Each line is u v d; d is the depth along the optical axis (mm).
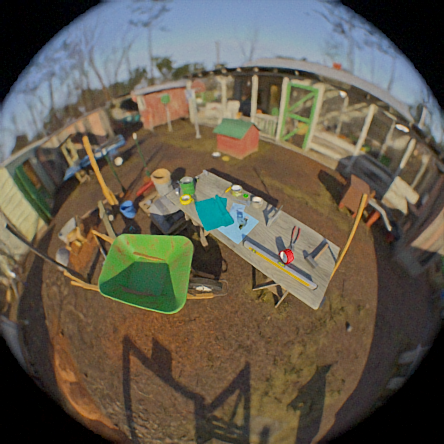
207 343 1133
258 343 1108
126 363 869
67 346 716
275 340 1107
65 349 663
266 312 1320
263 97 5742
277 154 3572
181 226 2080
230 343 1130
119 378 701
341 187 2680
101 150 3121
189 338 1165
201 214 1223
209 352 1069
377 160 2066
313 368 793
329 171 3117
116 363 834
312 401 469
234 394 730
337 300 1263
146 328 1198
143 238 1278
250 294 1465
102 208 2045
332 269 842
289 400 573
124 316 1254
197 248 1865
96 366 707
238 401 662
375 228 1870
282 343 1074
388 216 1651
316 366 800
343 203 2132
